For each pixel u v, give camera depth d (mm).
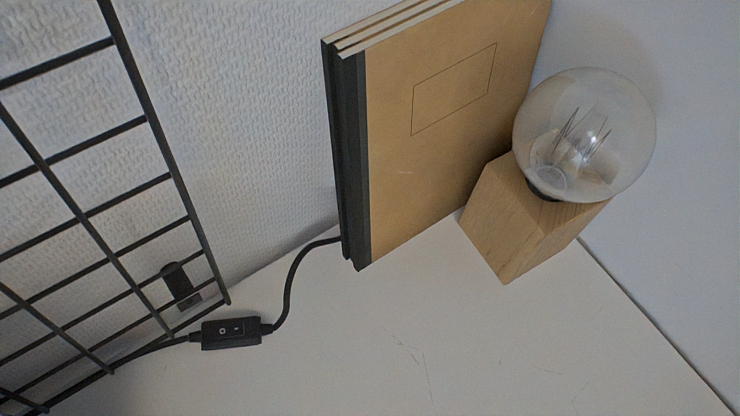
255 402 479
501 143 537
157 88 298
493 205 494
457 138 481
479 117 480
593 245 567
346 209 478
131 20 257
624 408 504
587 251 580
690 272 480
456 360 510
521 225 470
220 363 491
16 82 222
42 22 233
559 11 460
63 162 299
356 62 347
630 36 417
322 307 520
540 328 530
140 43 270
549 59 494
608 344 529
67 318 422
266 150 406
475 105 463
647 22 400
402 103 402
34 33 234
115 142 310
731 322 469
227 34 298
